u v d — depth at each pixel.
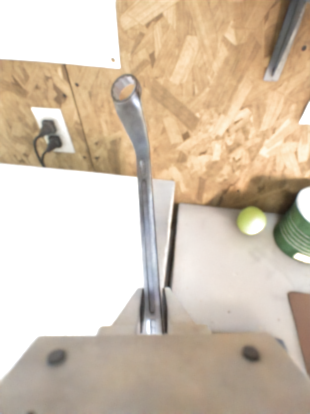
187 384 0.062
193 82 0.370
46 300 0.236
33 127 0.493
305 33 0.297
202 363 0.070
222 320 0.409
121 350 0.077
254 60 0.332
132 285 0.248
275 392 0.059
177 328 0.100
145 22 0.316
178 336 0.085
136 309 0.125
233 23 0.302
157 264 0.150
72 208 0.325
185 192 0.586
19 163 0.594
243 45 0.320
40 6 0.316
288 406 0.054
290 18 0.285
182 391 0.060
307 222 0.423
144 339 0.083
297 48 0.312
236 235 0.539
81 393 0.060
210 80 0.364
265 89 0.362
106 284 0.248
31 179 0.368
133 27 0.323
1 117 0.484
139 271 0.259
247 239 0.531
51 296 0.239
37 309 0.229
